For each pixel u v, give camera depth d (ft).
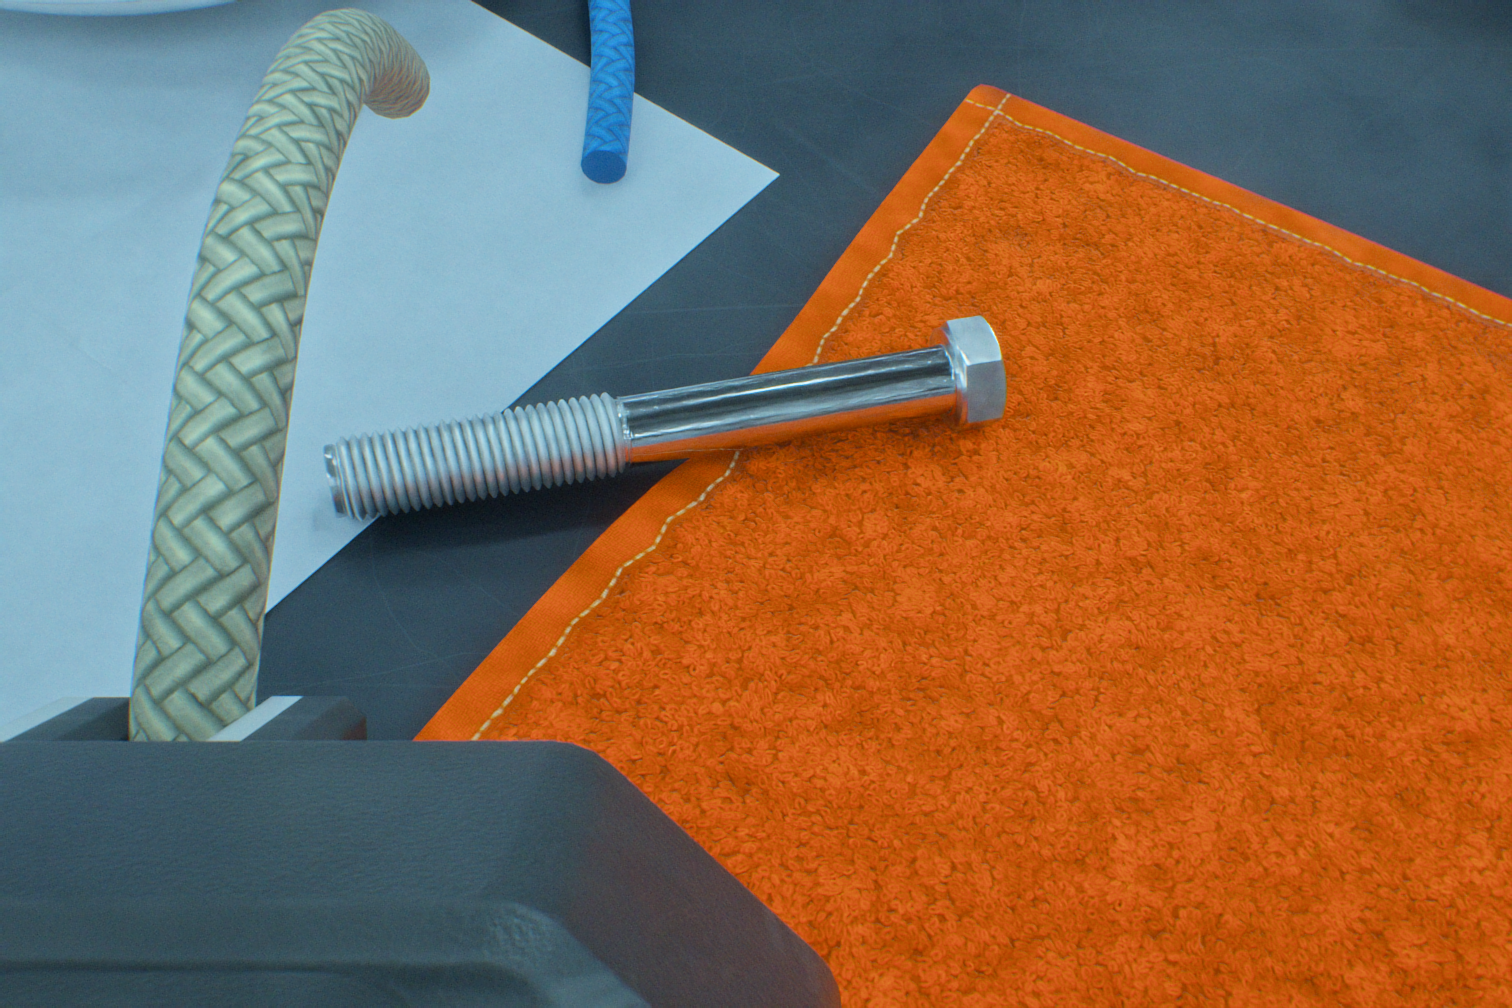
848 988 0.953
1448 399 1.273
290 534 1.125
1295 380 1.272
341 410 1.193
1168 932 0.990
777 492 1.166
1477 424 1.260
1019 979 0.965
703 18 1.504
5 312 1.223
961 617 1.114
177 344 1.218
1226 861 1.021
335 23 0.665
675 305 1.285
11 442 1.152
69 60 1.396
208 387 0.520
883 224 1.339
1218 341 1.291
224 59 1.413
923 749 1.051
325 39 0.644
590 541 1.144
